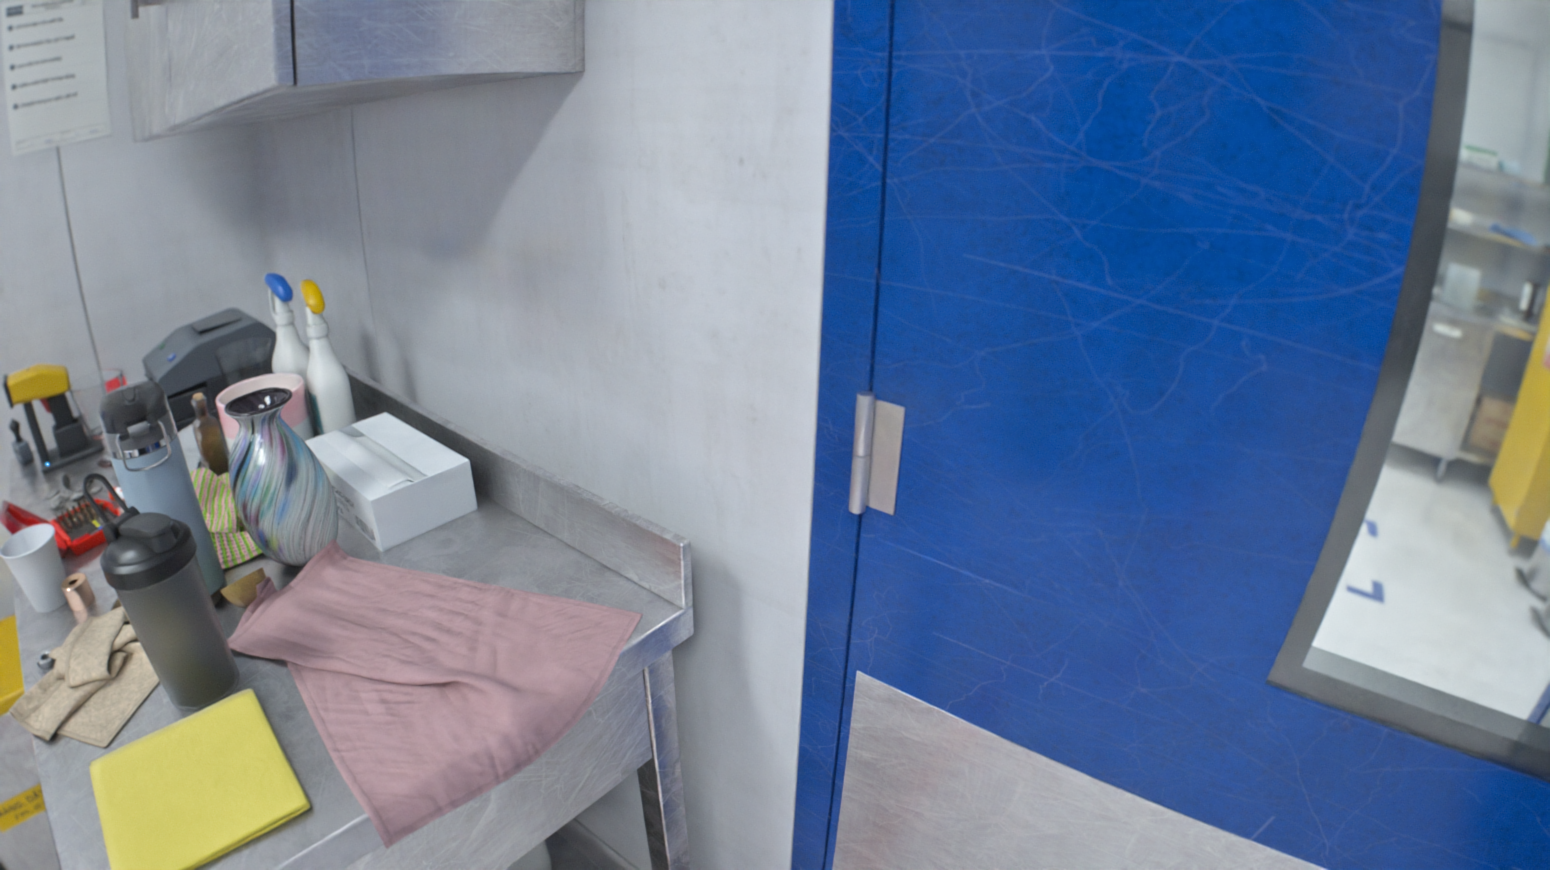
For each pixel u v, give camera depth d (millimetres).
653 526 757
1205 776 534
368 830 498
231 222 1314
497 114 812
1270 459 439
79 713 521
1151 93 412
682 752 1014
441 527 886
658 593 780
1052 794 637
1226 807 528
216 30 549
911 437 614
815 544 718
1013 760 653
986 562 608
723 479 770
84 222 1056
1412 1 291
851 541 689
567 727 640
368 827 498
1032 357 527
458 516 909
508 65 633
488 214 883
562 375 887
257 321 1173
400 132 965
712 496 789
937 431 597
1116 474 514
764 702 855
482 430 1060
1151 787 570
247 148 1291
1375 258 359
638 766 806
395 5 525
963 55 478
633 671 720
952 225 531
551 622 732
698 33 605
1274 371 421
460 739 578
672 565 748
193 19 599
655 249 723
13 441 970
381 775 532
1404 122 321
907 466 626
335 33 494
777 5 550
